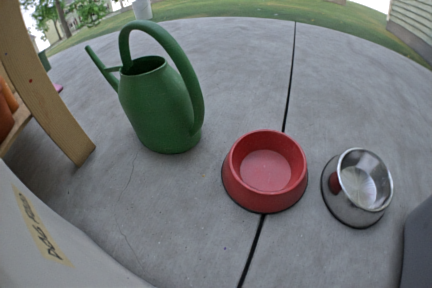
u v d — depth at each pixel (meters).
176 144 0.396
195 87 0.288
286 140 0.365
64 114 0.337
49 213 0.180
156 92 0.308
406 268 0.144
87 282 0.088
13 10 0.094
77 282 0.074
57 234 0.135
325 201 0.306
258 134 0.381
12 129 0.233
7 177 0.105
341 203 0.271
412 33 1.212
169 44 0.240
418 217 0.174
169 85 0.315
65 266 0.083
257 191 0.289
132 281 0.182
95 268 0.135
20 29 0.140
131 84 0.305
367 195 0.293
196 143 0.432
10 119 0.230
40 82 0.246
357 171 0.335
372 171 0.315
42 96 0.261
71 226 0.236
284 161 0.376
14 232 0.050
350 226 0.262
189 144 0.414
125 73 0.368
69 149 0.370
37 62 0.221
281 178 0.350
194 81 0.282
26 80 0.206
